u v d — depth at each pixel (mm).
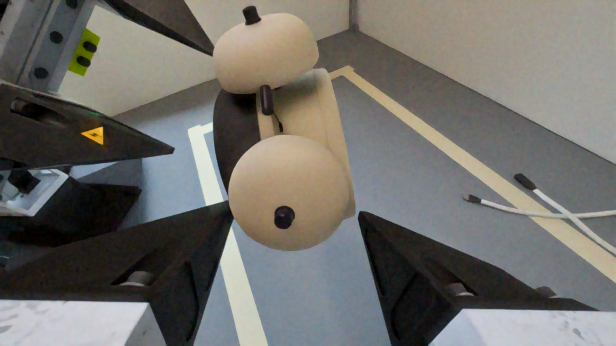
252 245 359
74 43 125
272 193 65
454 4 473
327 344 271
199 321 65
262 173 64
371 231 94
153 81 639
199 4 567
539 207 337
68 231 368
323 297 302
